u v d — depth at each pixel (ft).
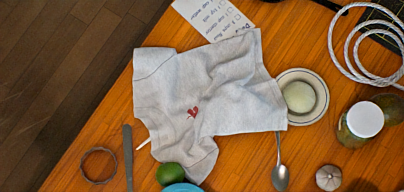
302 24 5.234
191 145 4.984
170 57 5.090
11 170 7.531
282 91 5.088
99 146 5.011
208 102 4.910
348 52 5.178
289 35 5.213
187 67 5.145
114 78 7.781
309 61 5.162
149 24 7.938
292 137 5.021
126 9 7.984
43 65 7.823
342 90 5.106
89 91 7.745
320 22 5.238
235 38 5.176
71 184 4.944
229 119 4.887
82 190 4.933
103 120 5.058
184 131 5.002
